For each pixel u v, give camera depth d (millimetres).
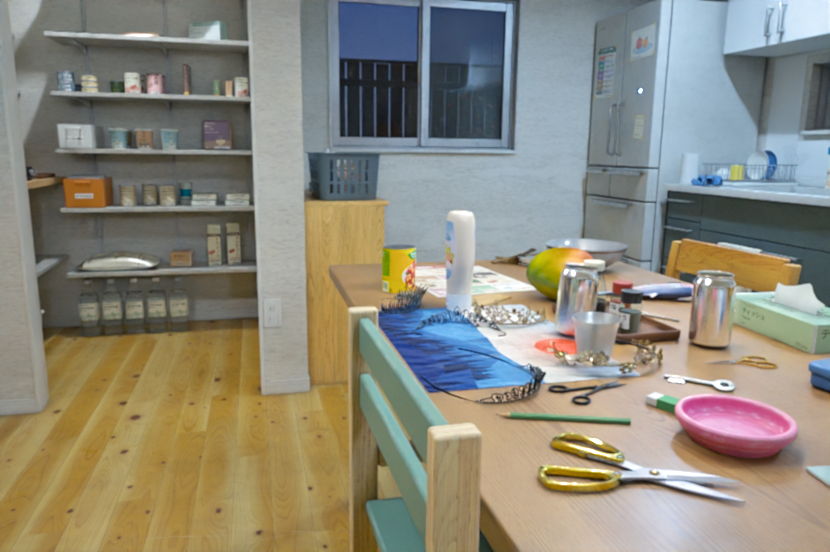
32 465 2084
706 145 3666
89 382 2820
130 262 3446
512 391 826
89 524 1763
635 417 786
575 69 4142
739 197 3077
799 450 704
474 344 1071
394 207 4022
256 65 2459
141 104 3562
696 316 1065
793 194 2738
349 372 905
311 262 2714
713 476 631
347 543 1693
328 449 2220
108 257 3441
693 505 591
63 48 3420
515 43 4058
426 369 945
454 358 996
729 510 584
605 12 4119
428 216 4087
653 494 610
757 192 2923
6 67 2274
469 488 511
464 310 1194
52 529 1738
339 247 2731
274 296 2643
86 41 3296
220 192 3752
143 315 3553
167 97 3315
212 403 2606
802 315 1090
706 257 1710
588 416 770
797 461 679
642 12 3608
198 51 3582
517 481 631
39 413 2488
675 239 3546
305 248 2697
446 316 1194
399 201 4023
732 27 3449
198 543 1685
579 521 564
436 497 506
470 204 4141
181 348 3311
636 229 3740
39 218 3545
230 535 1721
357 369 898
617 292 1181
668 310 1322
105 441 2260
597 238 4171
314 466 2100
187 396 2676
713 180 3312
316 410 2549
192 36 3460
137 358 3147
